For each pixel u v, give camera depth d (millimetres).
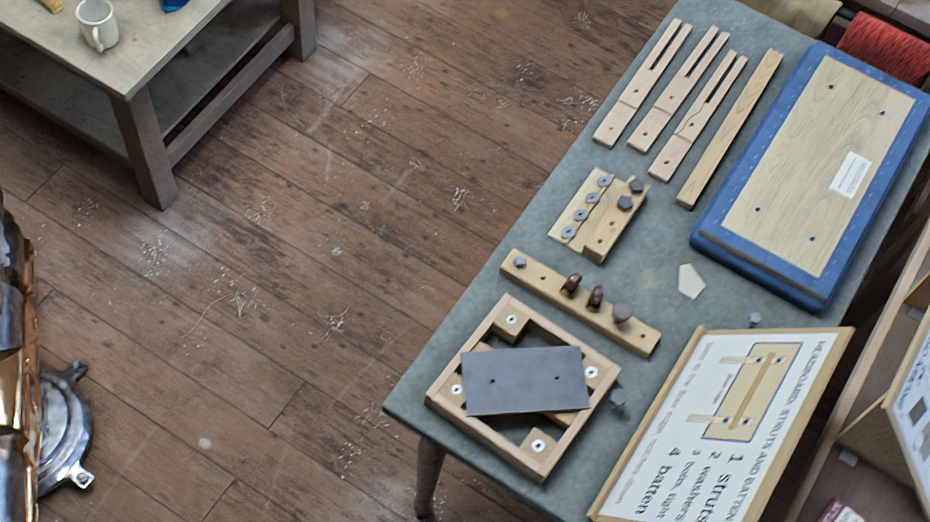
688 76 2415
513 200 3153
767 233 2155
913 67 2465
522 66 3394
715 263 2187
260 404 2805
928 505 1886
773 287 2140
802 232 2161
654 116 2342
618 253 2184
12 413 2301
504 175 3193
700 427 1897
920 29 2481
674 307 2133
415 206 3123
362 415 2808
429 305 2972
